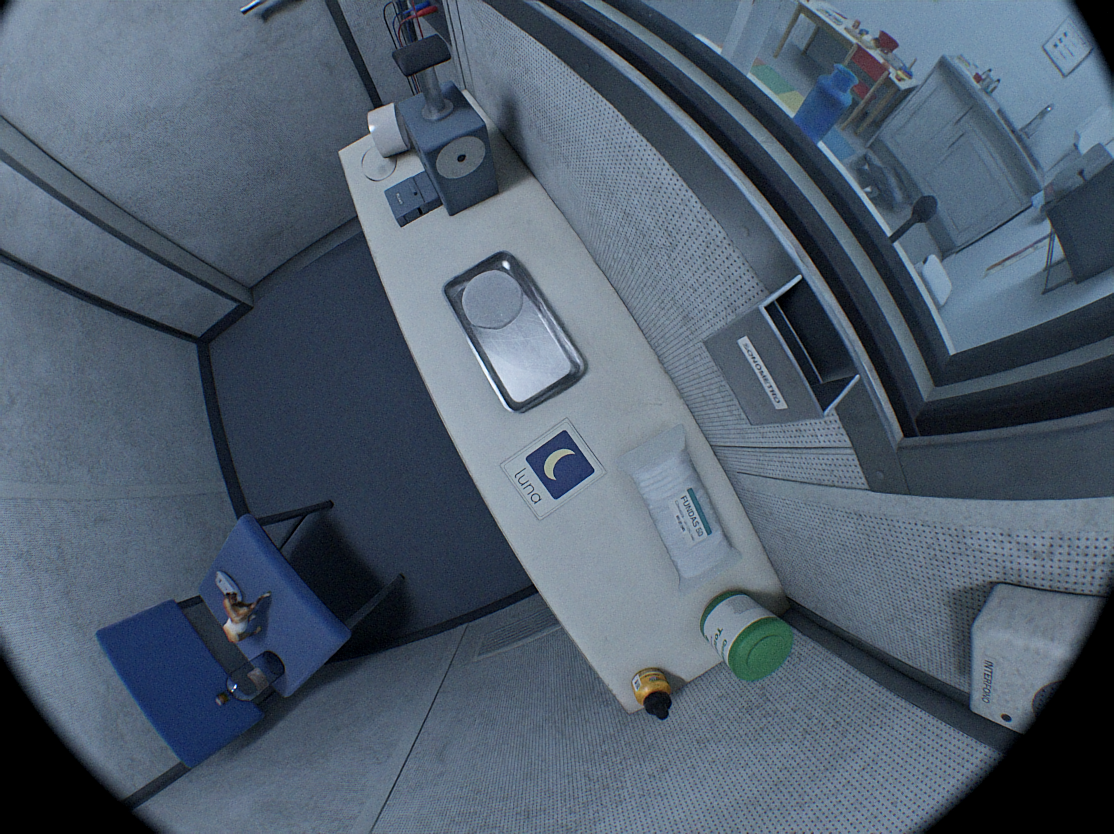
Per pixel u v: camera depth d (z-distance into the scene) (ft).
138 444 2.253
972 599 0.253
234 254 3.731
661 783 0.593
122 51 0.981
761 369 0.602
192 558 2.245
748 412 0.711
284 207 3.722
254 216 3.505
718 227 0.783
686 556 1.201
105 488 1.577
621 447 1.445
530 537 1.348
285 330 4.240
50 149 0.894
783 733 0.555
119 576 1.257
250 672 1.415
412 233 1.747
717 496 1.368
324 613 2.000
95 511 1.347
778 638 0.838
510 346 1.571
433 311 1.626
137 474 2.072
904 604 0.472
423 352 1.574
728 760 0.568
